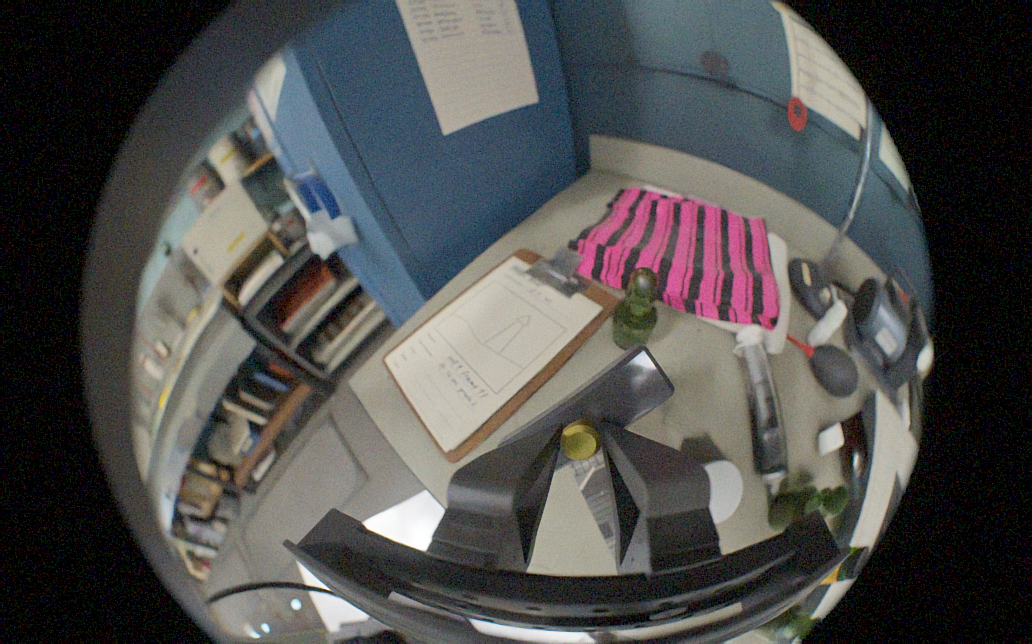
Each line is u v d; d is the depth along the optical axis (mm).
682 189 385
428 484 211
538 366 253
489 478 67
